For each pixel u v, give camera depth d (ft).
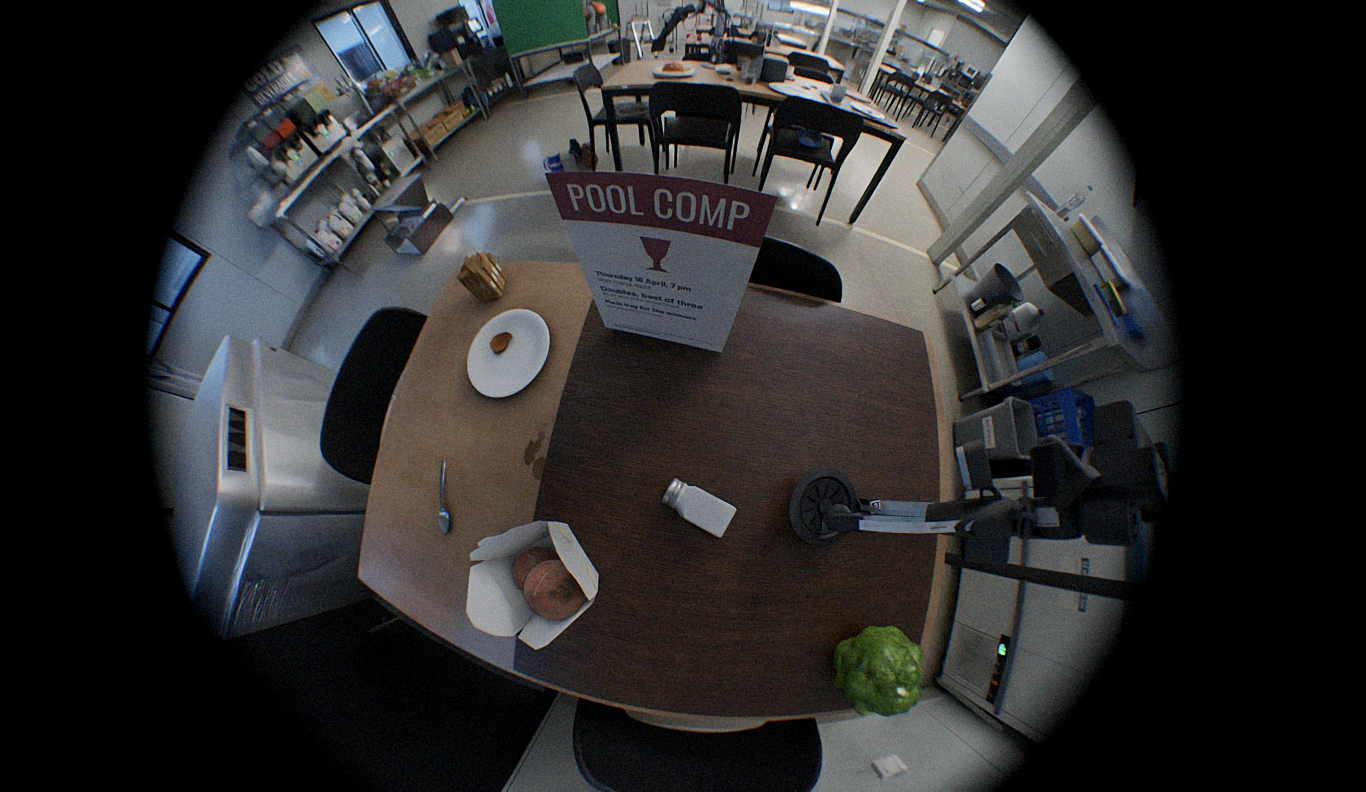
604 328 1.576
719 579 1.144
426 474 1.314
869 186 4.206
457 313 1.673
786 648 0.998
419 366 1.548
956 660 1.947
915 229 5.334
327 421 1.254
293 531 0.985
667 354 1.514
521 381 1.428
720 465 1.323
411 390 1.492
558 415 1.418
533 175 6.075
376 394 1.685
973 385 3.877
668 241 0.849
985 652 1.607
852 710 0.813
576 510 1.263
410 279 5.042
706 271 0.943
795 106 2.945
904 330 1.555
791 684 0.919
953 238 4.094
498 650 0.998
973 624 2.000
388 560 1.122
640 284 1.116
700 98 3.036
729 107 3.161
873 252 4.926
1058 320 2.411
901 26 10.185
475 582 0.870
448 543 1.188
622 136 6.645
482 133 7.921
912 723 1.561
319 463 1.329
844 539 1.170
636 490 1.293
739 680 0.951
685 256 0.898
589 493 1.290
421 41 4.552
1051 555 1.342
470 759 1.130
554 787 1.064
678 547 1.202
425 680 1.861
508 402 1.451
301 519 1.045
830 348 1.513
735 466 1.319
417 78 4.860
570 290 1.682
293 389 1.409
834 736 1.746
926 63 12.492
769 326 1.562
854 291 4.546
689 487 1.198
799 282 1.737
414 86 4.735
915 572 1.063
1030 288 2.980
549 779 1.137
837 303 1.624
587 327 1.582
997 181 2.605
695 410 1.413
